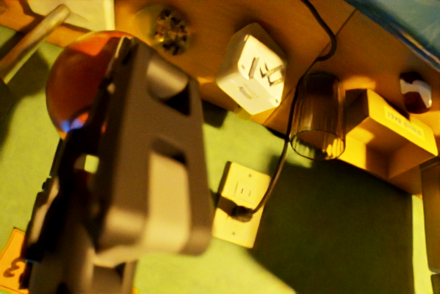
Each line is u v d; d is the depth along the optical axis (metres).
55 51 0.408
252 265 0.340
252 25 0.262
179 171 0.054
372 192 0.452
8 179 0.296
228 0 0.255
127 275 0.059
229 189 0.373
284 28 0.265
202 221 0.051
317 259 0.365
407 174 0.417
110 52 0.112
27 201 0.293
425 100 0.235
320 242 0.380
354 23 0.224
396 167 0.355
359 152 0.377
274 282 0.335
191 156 0.059
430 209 0.308
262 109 0.265
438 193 0.304
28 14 0.349
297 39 0.272
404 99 0.268
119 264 0.061
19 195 0.292
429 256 0.280
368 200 0.441
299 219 0.389
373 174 0.461
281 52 0.289
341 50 0.261
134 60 0.062
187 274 0.314
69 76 0.106
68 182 0.070
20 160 0.313
